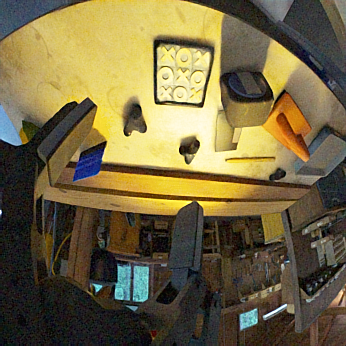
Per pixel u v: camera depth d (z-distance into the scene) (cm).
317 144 25.9
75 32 12.9
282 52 14.8
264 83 15.9
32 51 12.3
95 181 39.2
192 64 18.2
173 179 38.5
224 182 40.1
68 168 33.8
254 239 362.1
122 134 28.6
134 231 260.7
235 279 353.5
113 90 21.0
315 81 16.4
